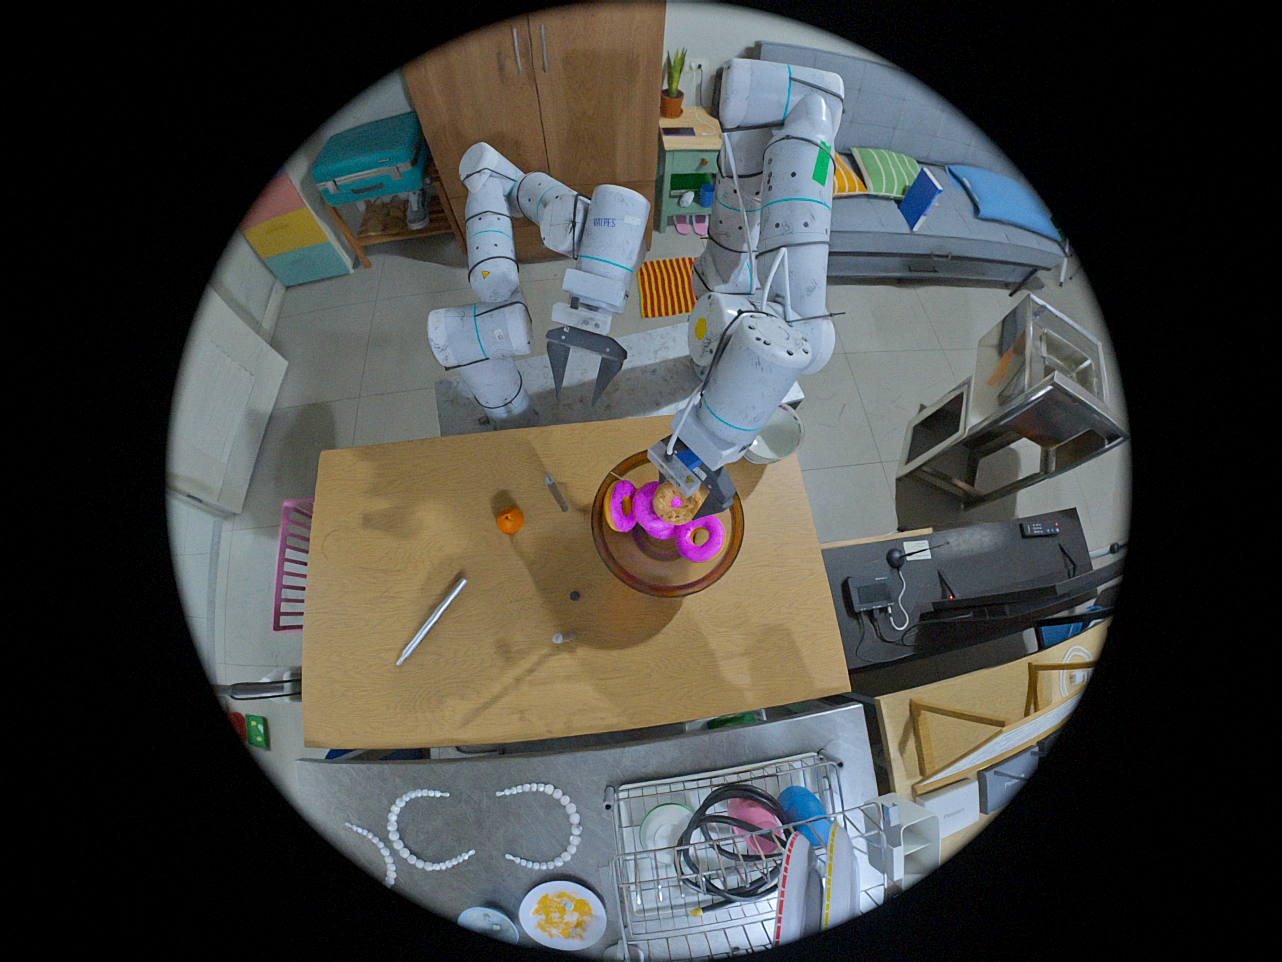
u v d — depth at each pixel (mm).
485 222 840
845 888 397
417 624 867
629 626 886
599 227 640
